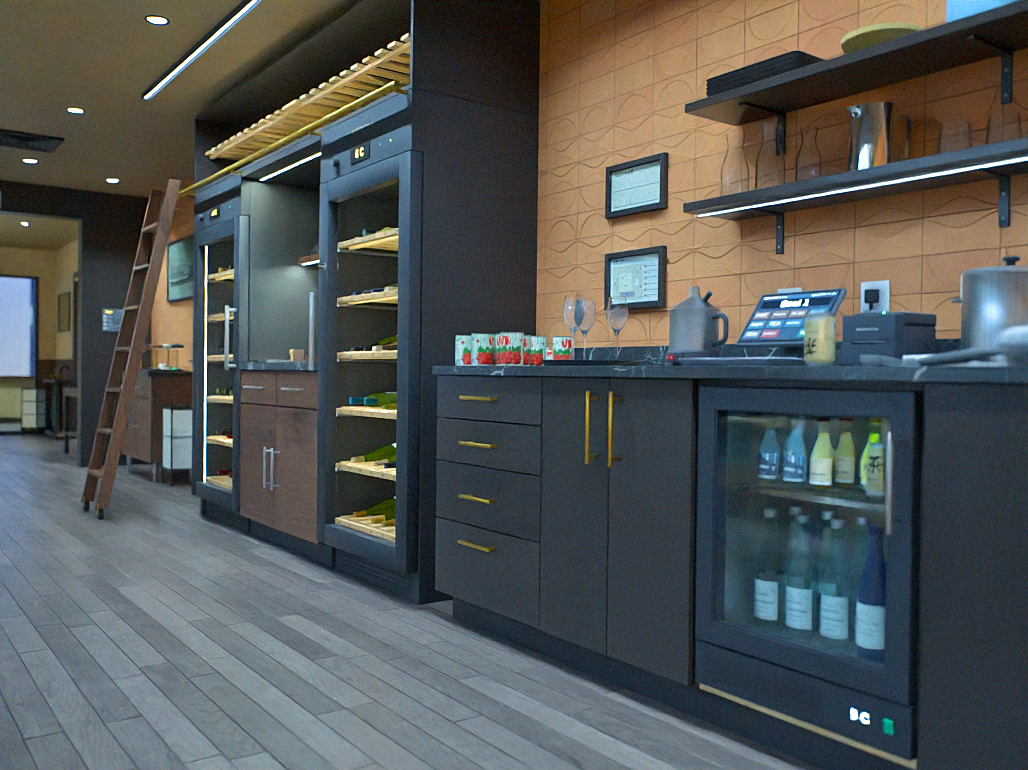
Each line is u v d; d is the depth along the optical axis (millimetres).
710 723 2284
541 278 3695
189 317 7469
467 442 2975
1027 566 1606
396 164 3441
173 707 2347
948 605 1720
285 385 4330
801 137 2692
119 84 5042
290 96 4959
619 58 3325
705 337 2564
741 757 2082
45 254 12123
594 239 3434
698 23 3017
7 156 6790
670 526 2300
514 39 3626
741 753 2104
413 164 3365
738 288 2881
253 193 4845
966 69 2296
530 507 2769
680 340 2582
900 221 2439
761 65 2528
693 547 2257
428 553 3434
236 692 2463
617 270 3318
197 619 3179
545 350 3223
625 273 3284
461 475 3079
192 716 2288
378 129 3566
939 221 2352
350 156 3754
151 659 2734
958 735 1705
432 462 3436
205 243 5283
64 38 4350
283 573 3920
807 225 2674
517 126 3643
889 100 2465
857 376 1853
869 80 2424
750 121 2826
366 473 3769
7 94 5252
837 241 2594
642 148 3228
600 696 2467
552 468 2683
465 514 3059
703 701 2302
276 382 4423
